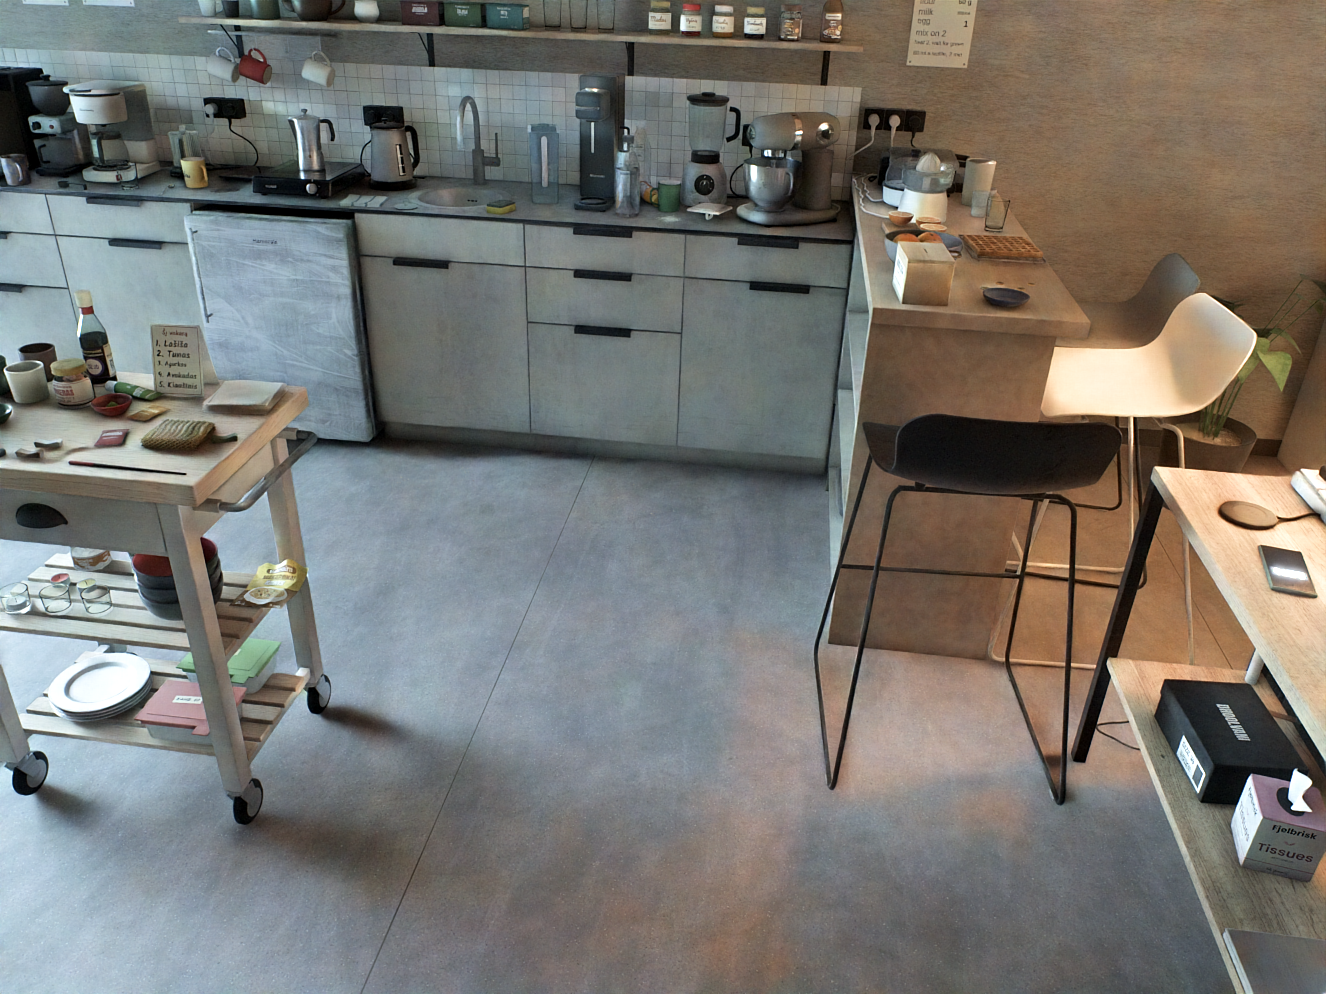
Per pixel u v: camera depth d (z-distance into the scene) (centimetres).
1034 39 351.8
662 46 368.7
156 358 211.5
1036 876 220.3
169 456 189.1
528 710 262.6
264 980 193.0
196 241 357.7
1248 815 183.0
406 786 238.0
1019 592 268.5
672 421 373.9
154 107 403.0
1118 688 228.0
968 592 277.2
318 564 319.6
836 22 346.7
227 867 215.9
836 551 316.6
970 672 281.8
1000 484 208.8
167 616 209.3
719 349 358.5
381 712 260.2
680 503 361.1
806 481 378.7
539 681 272.9
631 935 204.3
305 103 394.5
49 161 379.4
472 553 328.0
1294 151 357.2
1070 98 358.9
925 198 307.0
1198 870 181.8
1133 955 203.5
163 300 378.3
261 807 230.9
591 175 363.1
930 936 206.1
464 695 267.0
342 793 235.4
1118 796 241.9
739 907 211.0
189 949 198.3
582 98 340.8
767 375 360.6
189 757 244.0
